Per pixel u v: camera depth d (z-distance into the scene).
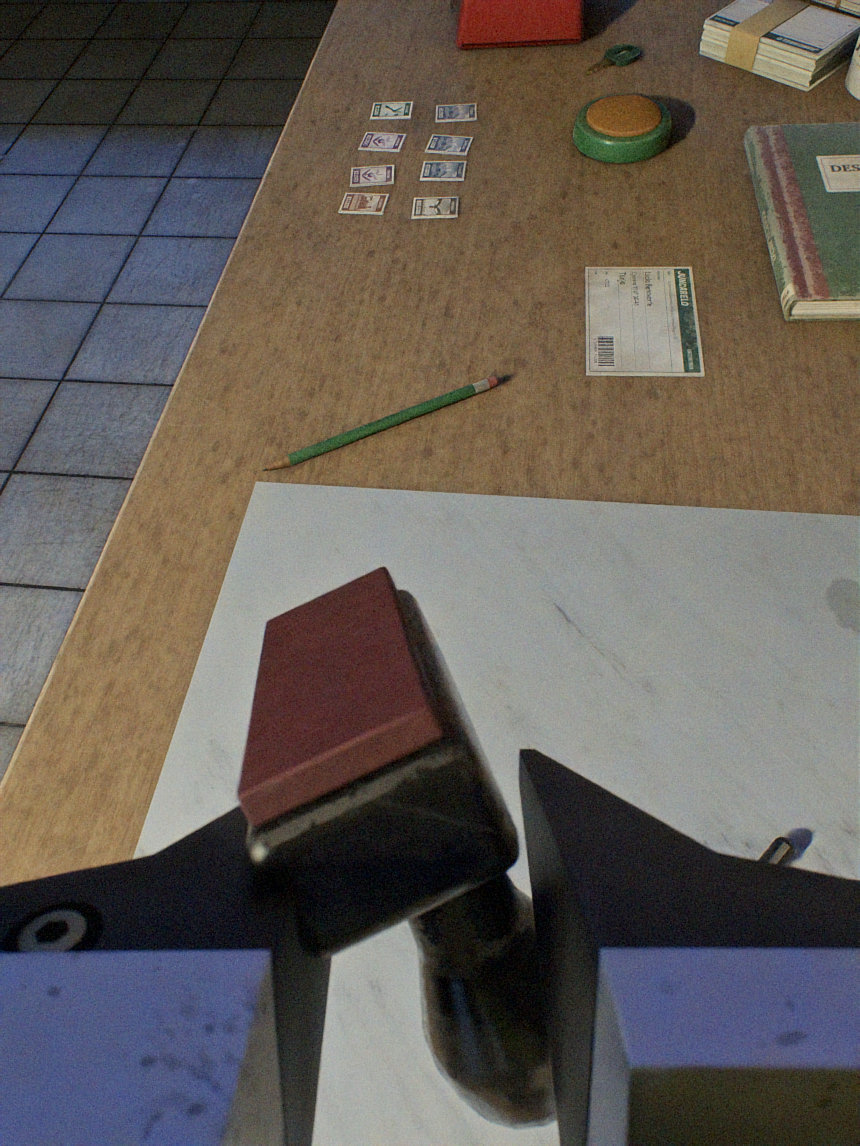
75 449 1.822
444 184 0.691
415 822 0.079
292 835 0.078
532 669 0.430
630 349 0.562
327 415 0.548
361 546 0.482
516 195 0.675
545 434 0.525
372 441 0.532
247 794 0.078
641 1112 0.060
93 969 0.067
